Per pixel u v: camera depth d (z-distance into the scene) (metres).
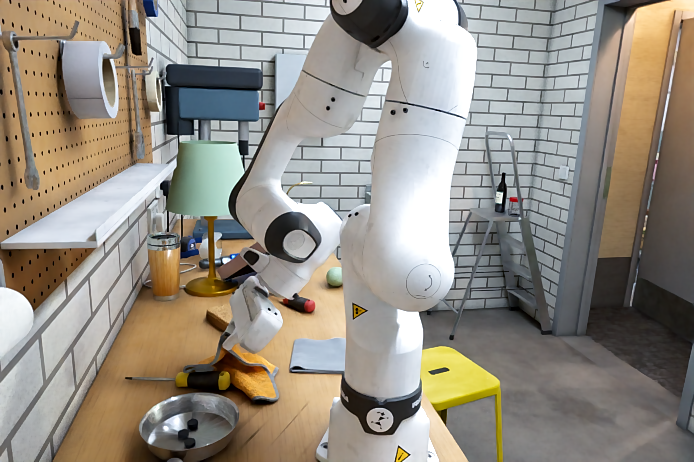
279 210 0.838
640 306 3.790
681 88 3.419
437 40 0.604
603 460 2.139
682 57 3.415
